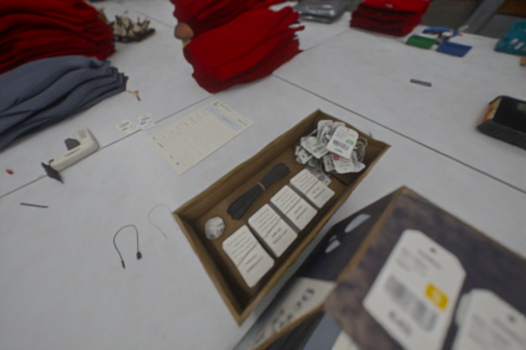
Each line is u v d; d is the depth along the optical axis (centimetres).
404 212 15.8
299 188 32.4
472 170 40.1
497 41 85.9
